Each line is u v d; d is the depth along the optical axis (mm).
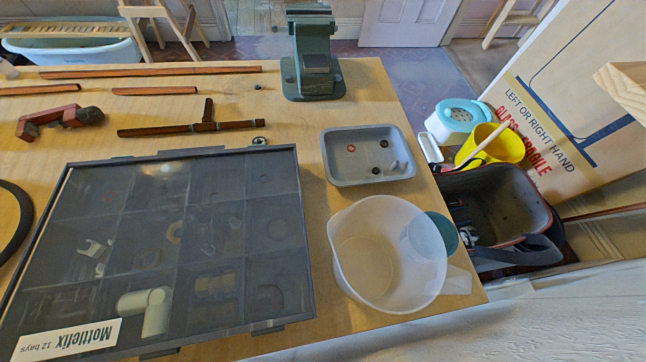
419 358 268
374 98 558
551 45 1179
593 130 1045
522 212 834
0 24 1604
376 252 371
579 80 1080
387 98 562
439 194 436
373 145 478
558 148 1181
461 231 924
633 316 264
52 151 412
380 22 1921
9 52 1660
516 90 1365
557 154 1188
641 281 465
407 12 1879
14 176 383
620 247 1084
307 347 476
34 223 348
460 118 1527
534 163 1298
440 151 1490
